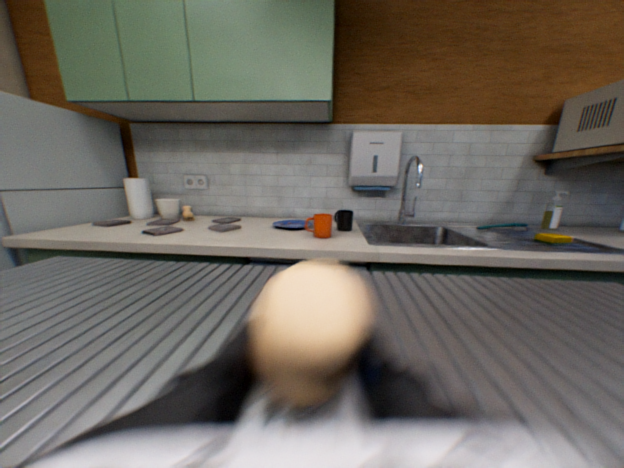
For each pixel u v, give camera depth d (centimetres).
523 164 119.0
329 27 83.1
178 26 86.2
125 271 61.1
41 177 92.3
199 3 84.0
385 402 6.7
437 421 5.0
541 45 107.1
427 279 59.8
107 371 29.5
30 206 89.3
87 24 88.1
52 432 22.3
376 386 7.3
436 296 50.8
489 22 106.3
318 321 7.0
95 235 84.6
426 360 32.3
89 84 93.3
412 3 106.6
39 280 55.1
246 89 89.9
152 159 131.3
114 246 77.1
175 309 44.1
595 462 21.0
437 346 35.2
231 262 79.8
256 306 45.4
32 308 43.7
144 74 91.0
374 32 110.3
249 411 24.7
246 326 9.7
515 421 24.2
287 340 6.6
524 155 118.0
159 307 44.5
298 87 88.5
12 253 84.8
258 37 85.3
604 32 104.4
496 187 122.6
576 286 57.9
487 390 27.8
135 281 55.3
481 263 70.1
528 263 69.1
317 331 6.8
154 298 47.7
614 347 36.2
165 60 89.3
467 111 115.7
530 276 73.9
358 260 72.5
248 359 8.7
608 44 105.3
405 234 117.5
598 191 119.7
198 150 128.4
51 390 26.7
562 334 38.6
